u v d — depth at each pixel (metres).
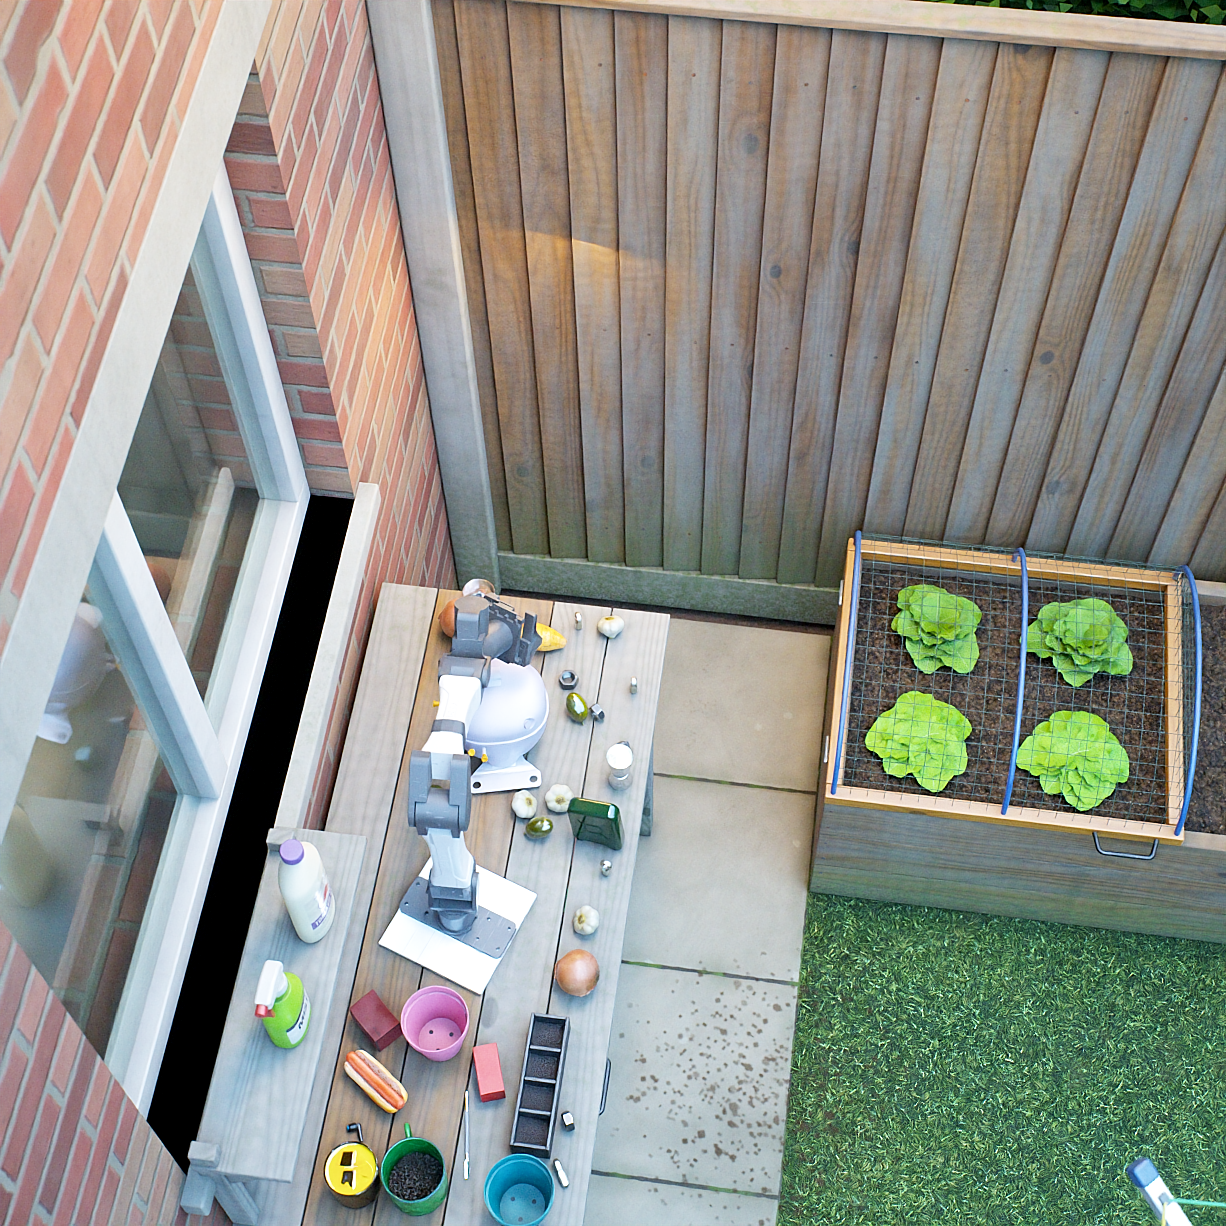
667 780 4.451
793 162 3.398
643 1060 4.117
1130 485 4.048
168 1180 2.799
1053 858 3.989
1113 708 4.059
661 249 3.639
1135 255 3.473
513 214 3.614
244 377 3.134
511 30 3.228
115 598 2.625
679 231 3.581
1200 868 3.933
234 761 3.196
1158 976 4.195
